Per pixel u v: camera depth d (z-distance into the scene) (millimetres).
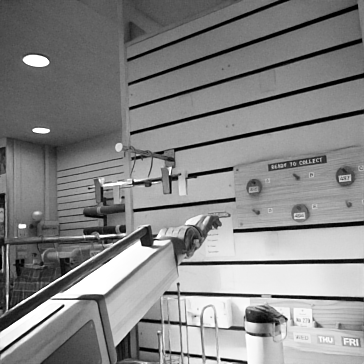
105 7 2270
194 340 1279
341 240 1057
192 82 1362
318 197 1085
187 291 1308
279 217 1141
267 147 1193
